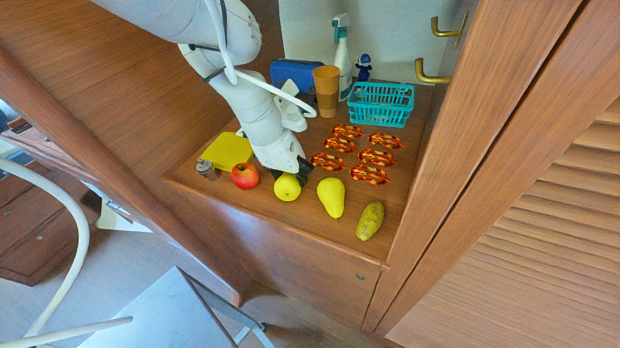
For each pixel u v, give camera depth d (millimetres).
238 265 1167
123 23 496
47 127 426
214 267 977
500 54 158
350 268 565
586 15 130
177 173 692
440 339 668
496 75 167
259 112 373
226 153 715
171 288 525
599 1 125
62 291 214
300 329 1165
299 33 983
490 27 151
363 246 492
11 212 1277
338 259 556
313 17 929
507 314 402
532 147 192
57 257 1512
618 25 128
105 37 476
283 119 420
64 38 424
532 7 137
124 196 581
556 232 250
